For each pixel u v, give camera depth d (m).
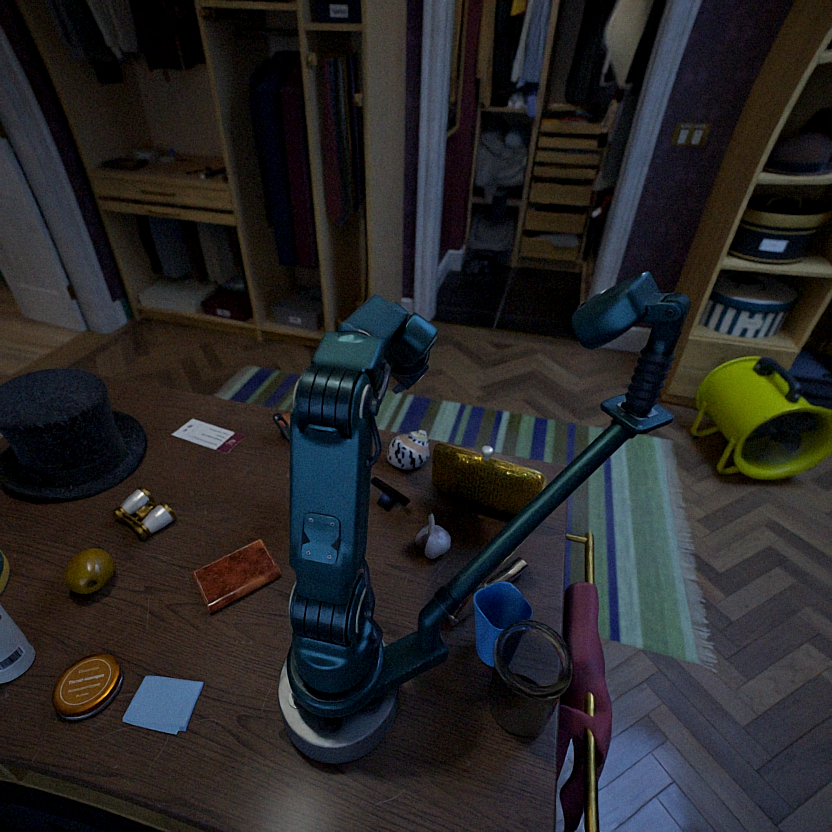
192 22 2.725
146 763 0.613
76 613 0.763
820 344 2.876
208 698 0.669
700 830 1.326
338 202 2.666
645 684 1.587
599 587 1.846
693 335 2.495
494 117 4.023
